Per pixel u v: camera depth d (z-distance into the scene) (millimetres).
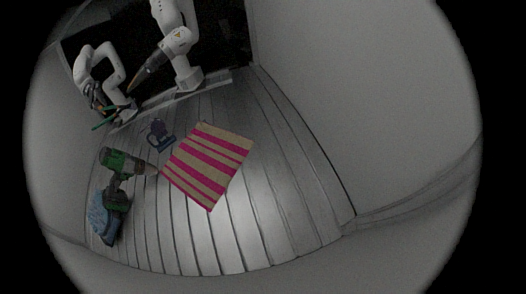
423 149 88
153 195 368
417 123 94
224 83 671
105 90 447
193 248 275
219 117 533
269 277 168
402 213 109
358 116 217
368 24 108
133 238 274
